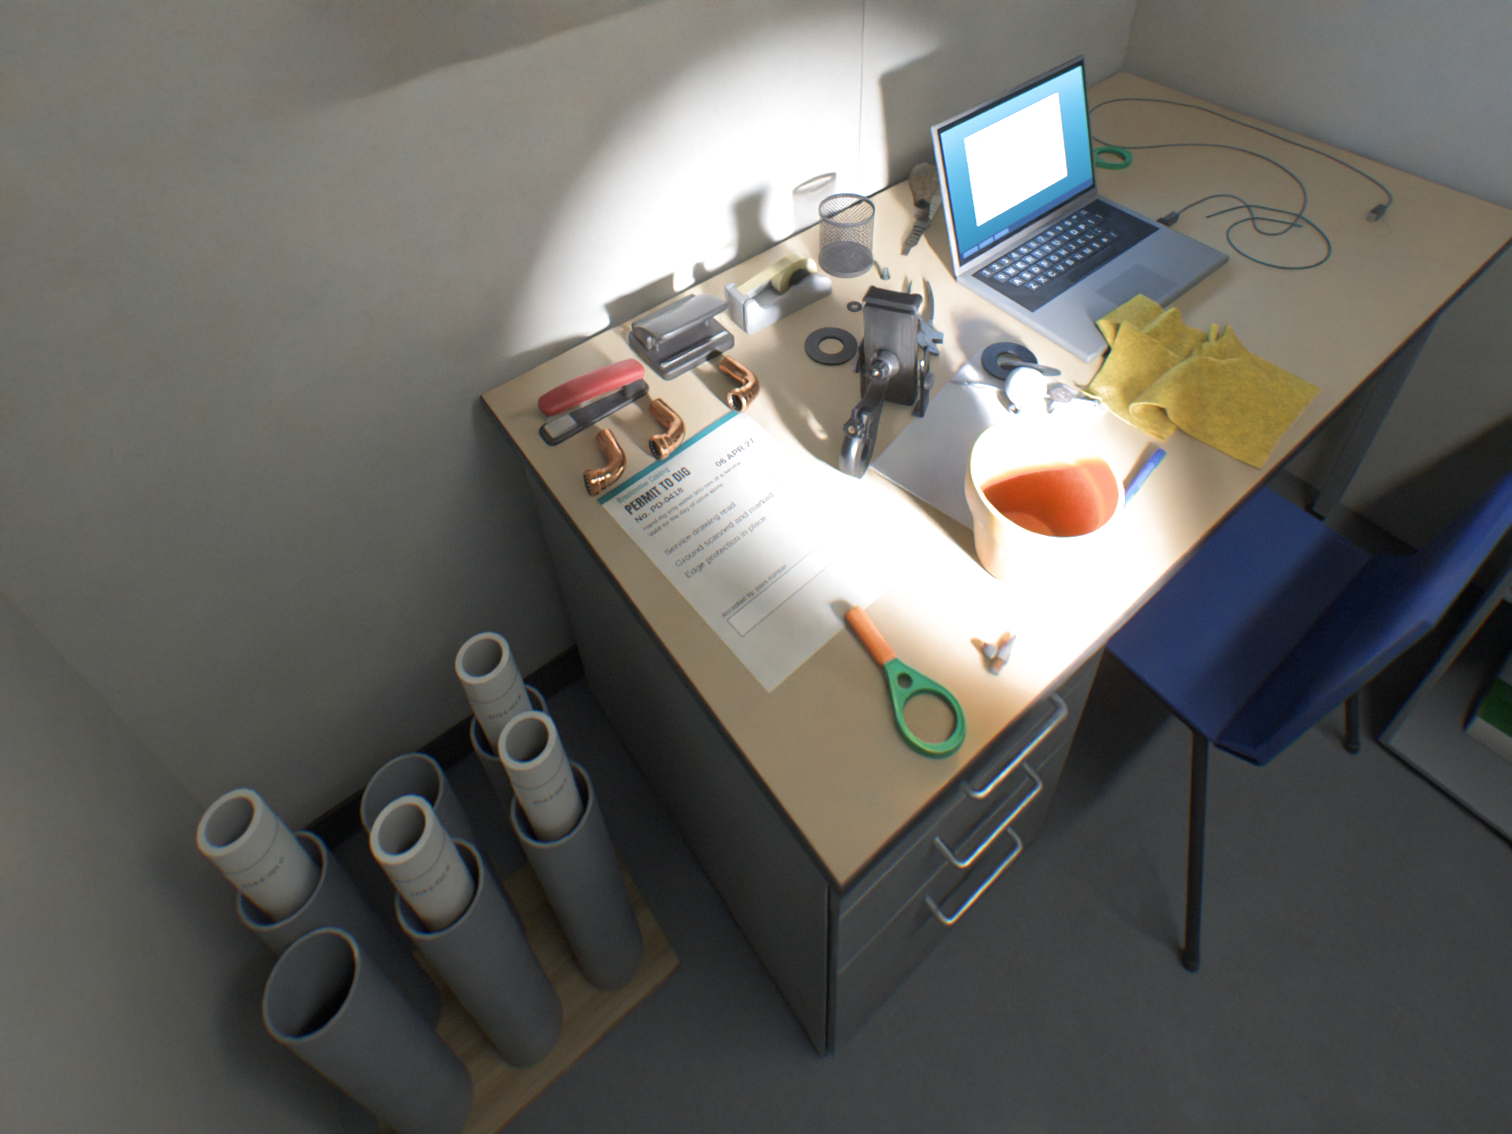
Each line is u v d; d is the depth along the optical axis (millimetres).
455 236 1048
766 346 1207
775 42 1215
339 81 887
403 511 1191
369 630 1251
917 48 1402
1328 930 1253
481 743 1070
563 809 946
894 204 1462
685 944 1282
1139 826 1369
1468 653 1521
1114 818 1380
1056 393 1093
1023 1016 1198
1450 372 1540
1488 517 914
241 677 1151
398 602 1261
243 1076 923
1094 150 1540
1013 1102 1131
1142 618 1180
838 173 1423
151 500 967
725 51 1169
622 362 1132
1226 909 1279
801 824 740
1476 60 1335
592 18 1028
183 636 1070
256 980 1092
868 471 1028
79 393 871
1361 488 1761
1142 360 1115
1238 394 1062
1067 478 907
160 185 831
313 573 1146
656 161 1183
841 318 1244
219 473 1001
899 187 1502
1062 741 1107
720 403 1127
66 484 904
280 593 1128
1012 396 1054
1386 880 1296
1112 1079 1143
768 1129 1124
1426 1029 1164
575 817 975
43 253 798
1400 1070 1134
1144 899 1294
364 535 1169
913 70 1420
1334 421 1751
